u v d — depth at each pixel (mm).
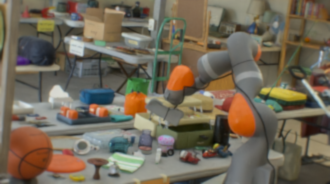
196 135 4300
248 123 3552
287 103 5648
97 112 4700
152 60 7464
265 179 3597
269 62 10041
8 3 2970
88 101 5044
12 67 3025
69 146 4057
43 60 6251
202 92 5820
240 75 3711
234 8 10450
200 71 3900
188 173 3857
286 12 9795
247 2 10271
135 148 4168
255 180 3611
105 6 10850
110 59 10654
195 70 7741
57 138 4159
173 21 7998
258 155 3604
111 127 4641
